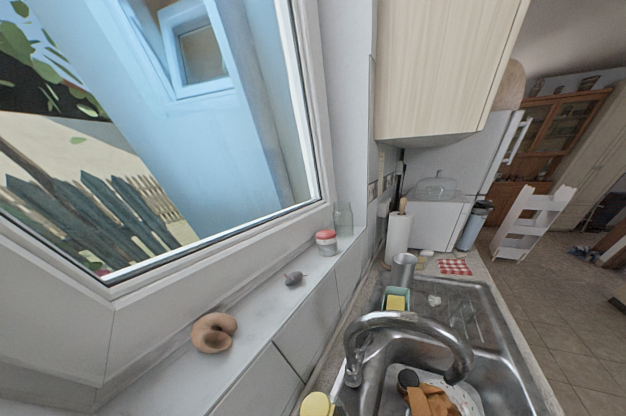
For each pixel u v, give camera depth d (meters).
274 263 0.366
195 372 0.212
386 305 0.557
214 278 0.255
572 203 2.972
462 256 0.863
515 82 0.784
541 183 2.962
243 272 0.299
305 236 0.455
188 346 0.244
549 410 0.349
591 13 1.341
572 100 2.399
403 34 0.368
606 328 1.510
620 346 1.368
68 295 0.144
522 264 2.422
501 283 2.088
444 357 0.499
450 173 1.029
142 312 0.189
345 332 0.260
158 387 0.200
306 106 0.392
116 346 0.176
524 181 3.077
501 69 0.361
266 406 0.266
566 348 1.372
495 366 0.445
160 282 0.201
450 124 0.435
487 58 0.356
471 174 1.002
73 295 0.147
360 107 0.434
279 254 0.375
